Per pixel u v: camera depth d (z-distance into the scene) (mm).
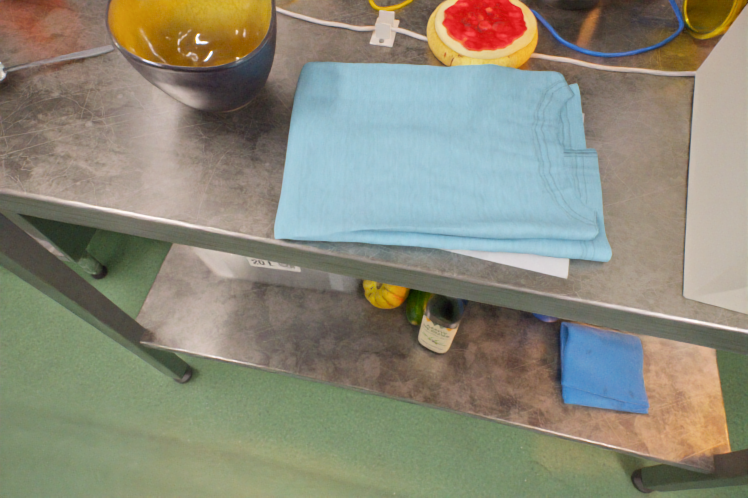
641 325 393
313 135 430
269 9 450
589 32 522
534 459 1165
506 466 1158
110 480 1153
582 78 492
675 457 889
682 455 890
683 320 374
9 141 458
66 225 1184
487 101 466
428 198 416
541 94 469
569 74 494
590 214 408
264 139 459
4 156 450
